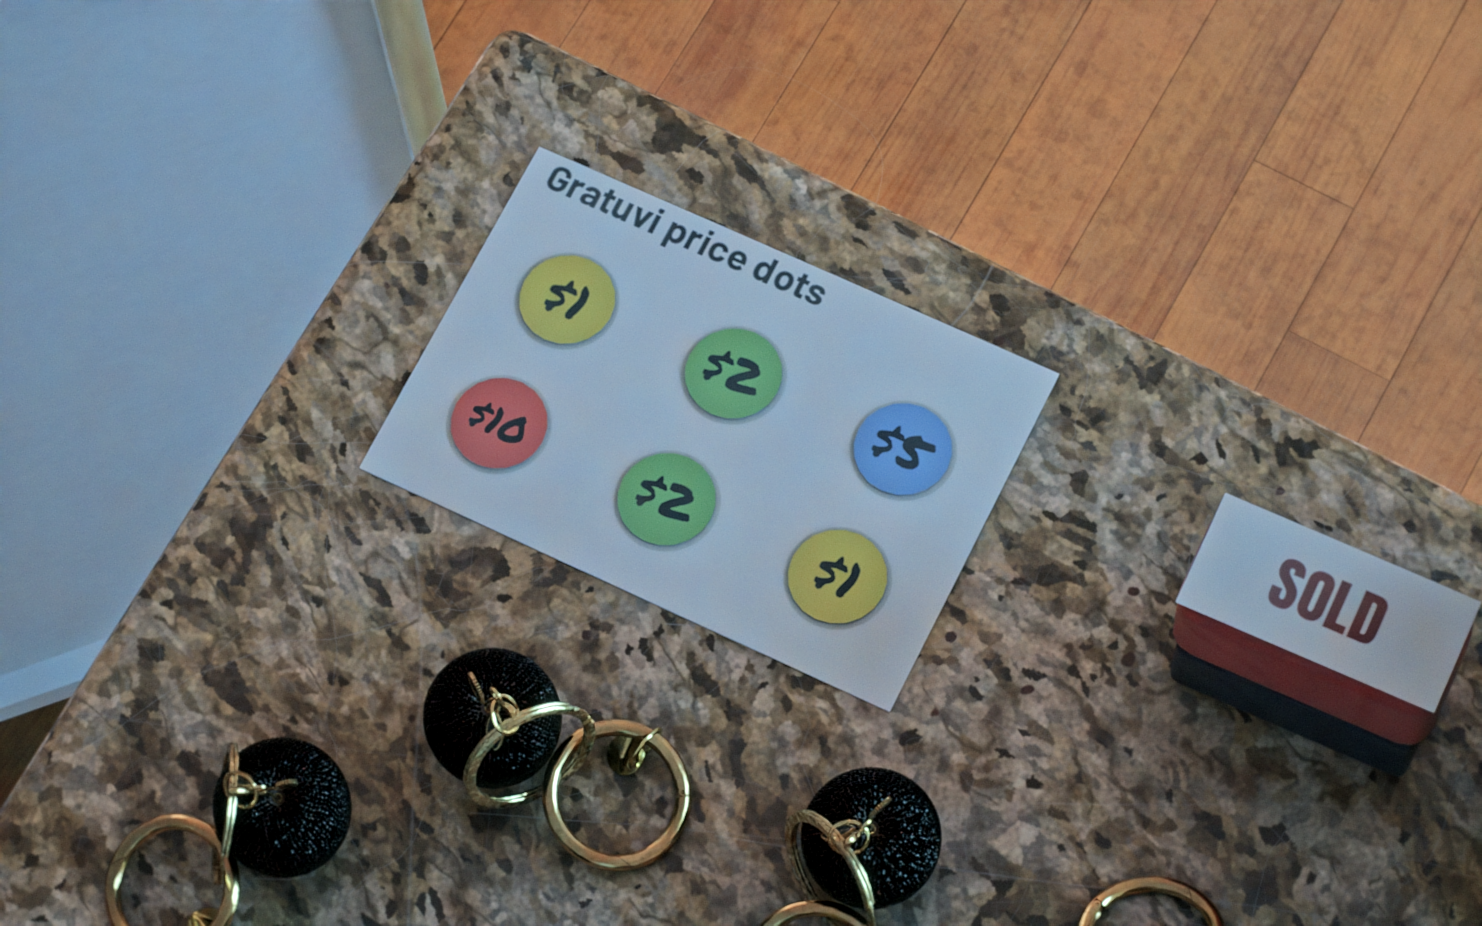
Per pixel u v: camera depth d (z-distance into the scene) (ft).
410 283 3.446
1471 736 3.267
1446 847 3.235
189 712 3.315
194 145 4.775
